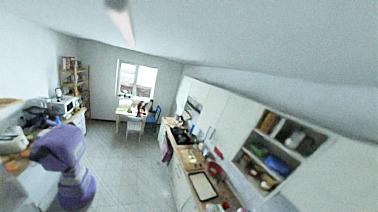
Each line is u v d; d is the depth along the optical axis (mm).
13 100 1022
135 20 613
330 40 280
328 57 362
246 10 285
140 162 2368
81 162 1951
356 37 255
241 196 1156
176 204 1566
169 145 2129
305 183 536
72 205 1209
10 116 1121
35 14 805
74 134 1089
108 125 3306
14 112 1161
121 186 1774
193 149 1901
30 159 907
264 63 750
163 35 813
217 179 1412
